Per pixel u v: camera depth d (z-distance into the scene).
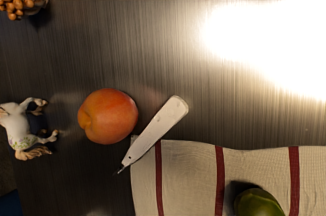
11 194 1.746
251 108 0.244
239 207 0.226
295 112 0.228
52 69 0.341
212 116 0.262
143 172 0.317
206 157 0.275
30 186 0.431
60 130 0.364
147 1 0.261
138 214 0.339
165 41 0.263
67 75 0.332
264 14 0.219
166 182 0.307
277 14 0.215
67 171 0.380
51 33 0.326
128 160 0.296
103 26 0.290
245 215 0.218
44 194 0.420
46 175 0.404
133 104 0.265
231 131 0.258
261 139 0.247
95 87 0.317
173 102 0.259
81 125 0.252
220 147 0.266
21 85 0.376
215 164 0.273
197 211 0.299
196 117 0.270
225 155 0.266
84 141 0.349
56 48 0.329
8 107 0.301
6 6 0.278
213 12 0.236
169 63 0.268
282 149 0.240
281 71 0.225
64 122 0.356
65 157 0.374
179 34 0.255
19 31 0.350
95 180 0.359
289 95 0.227
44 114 0.370
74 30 0.309
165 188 0.310
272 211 0.212
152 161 0.307
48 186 0.410
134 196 0.334
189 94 0.267
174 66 0.266
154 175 0.311
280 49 0.220
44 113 0.370
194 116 0.271
